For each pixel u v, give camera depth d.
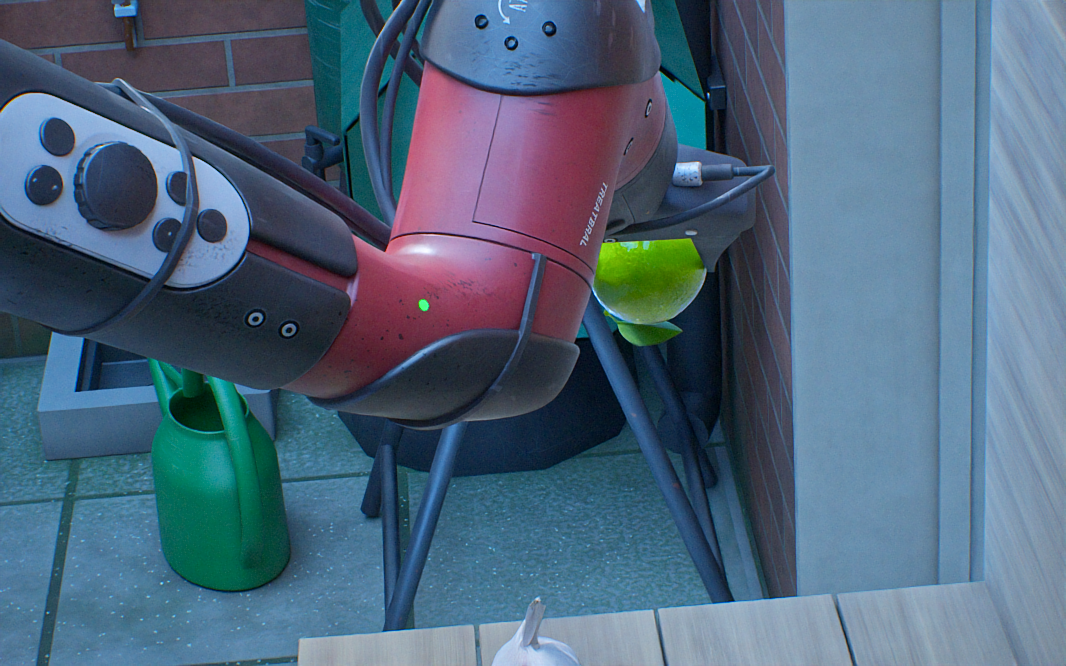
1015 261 1.552
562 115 1.132
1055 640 1.530
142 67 3.764
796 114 2.726
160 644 3.273
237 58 3.766
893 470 2.914
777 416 3.045
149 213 1.011
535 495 3.519
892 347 2.848
